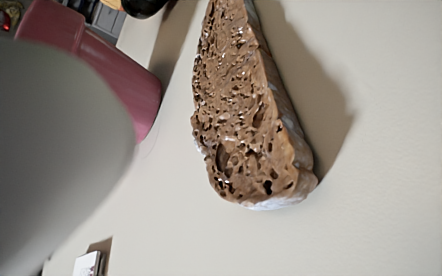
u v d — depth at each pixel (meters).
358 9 0.104
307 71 0.117
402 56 0.086
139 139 0.271
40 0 0.196
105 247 0.284
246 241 0.119
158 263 0.179
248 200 0.101
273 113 0.106
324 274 0.087
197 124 0.158
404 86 0.083
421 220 0.070
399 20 0.090
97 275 0.263
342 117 0.097
